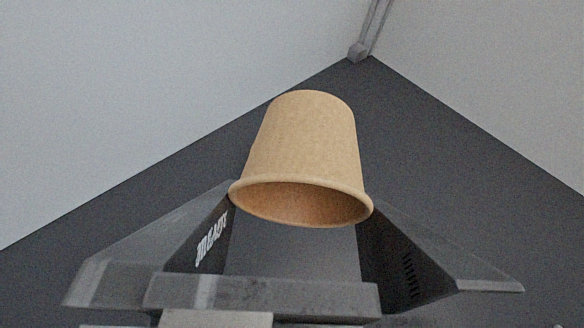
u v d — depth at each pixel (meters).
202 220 0.088
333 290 0.056
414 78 0.698
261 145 0.119
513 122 0.585
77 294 0.055
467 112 0.647
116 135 0.374
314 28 0.538
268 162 0.108
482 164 0.578
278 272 0.399
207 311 0.051
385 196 0.499
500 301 0.420
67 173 0.359
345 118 0.129
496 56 0.540
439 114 0.651
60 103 0.294
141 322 0.343
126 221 0.410
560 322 0.415
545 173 0.589
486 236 0.481
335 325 0.066
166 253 0.065
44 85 0.272
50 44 0.253
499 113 0.596
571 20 0.437
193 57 0.378
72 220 0.400
